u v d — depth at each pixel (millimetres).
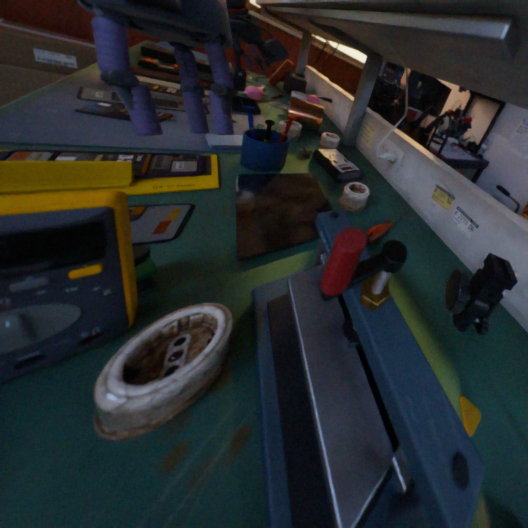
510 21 115
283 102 799
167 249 204
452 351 234
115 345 141
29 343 111
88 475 103
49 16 809
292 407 139
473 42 138
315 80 1015
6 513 90
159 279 181
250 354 164
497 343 268
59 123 276
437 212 431
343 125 769
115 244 119
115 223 115
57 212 98
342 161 495
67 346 124
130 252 134
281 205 312
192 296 180
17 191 187
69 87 348
